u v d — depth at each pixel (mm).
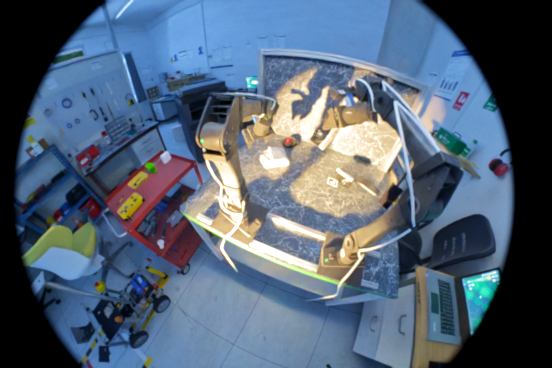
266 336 852
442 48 680
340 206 694
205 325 882
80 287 820
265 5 1328
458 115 661
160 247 809
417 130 179
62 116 730
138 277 861
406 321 406
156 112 3333
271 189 763
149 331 760
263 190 758
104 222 1428
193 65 2592
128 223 581
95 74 867
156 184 766
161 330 790
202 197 725
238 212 560
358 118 355
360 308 938
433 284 393
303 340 819
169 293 1020
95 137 1207
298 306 1013
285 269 1027
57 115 676
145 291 806
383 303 640
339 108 388
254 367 681
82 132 1014
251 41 1893
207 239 930
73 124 878
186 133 1942
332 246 533
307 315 956
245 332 871
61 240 461
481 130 446
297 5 1210
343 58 553
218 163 375
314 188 772
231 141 320
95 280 924
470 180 552
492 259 289
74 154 1007
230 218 607
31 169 567
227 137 300
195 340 787
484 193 425
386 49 1319
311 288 924
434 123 1016
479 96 414
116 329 503
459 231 530
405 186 1027
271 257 537
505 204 276
